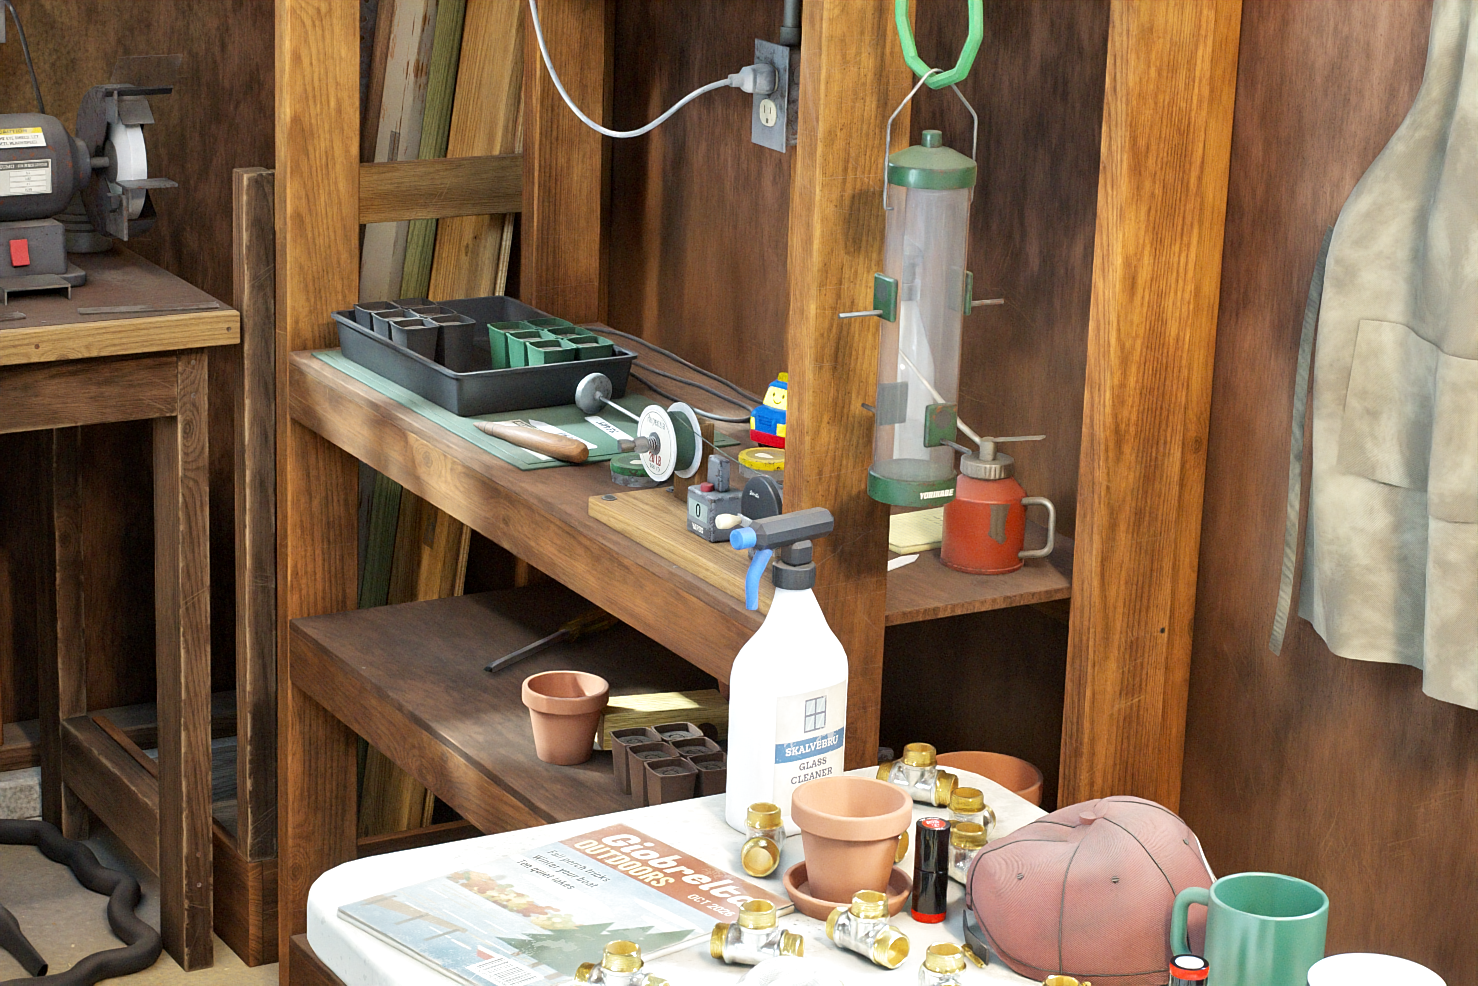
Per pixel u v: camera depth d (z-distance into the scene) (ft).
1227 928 7.233
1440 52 8.927
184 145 14.612
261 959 13.208
